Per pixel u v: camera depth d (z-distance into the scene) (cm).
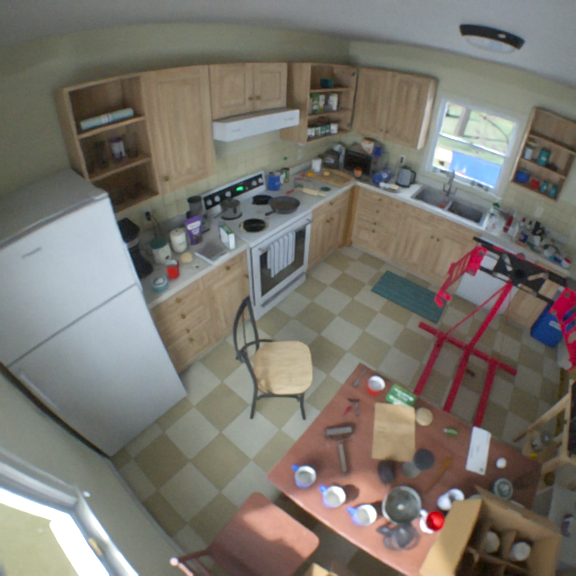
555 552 56.3
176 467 170.7
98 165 150.9
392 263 355.8
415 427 130.4
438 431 127.9
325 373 238.3
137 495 151.2
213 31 171.8
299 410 211.8
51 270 97.6
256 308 263.6
